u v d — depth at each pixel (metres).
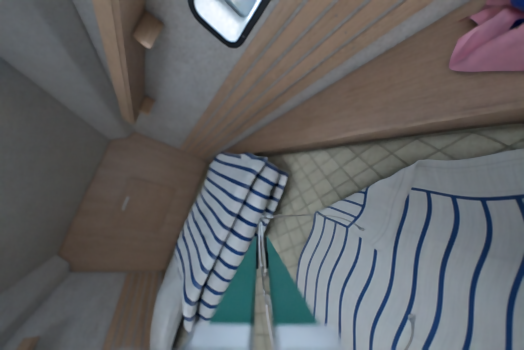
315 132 0.548
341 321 0.293
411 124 0.300
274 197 0.517
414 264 0.244
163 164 1.442
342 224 0.351
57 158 0.846
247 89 0.659
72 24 0.493
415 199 0.270
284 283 0.095
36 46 0.490
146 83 0.742
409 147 0.308
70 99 0.740
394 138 0.345
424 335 0.212
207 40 0.504
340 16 0.381
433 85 0.317
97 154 1.142
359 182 0.362
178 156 1.506
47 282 0.983
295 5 0.378
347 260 0.322
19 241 0.804
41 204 0.854
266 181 0.472
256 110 0.773
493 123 0.237
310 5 0.373
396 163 0.316
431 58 0.335
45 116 0.706
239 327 0.065
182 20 0.460
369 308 0.268
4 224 0.704
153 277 1.429
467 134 0.251
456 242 0.218
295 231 0.458
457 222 0.224
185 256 0.593
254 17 0.419
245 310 0.077
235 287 0.093
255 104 0.735
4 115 0.565
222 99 0.744
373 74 0.441
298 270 0.400
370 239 0.300
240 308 0.078
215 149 1.329
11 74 0.539
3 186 0.647
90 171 1.139
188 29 0.482
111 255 1.295
